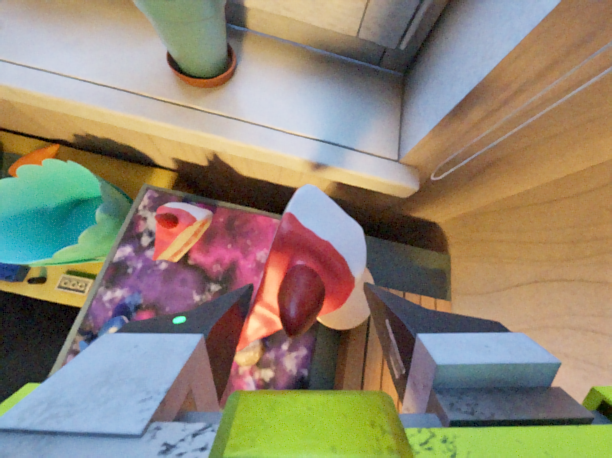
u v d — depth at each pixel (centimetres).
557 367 5.5
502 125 21.9
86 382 5.2
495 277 32.6
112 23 31.3
